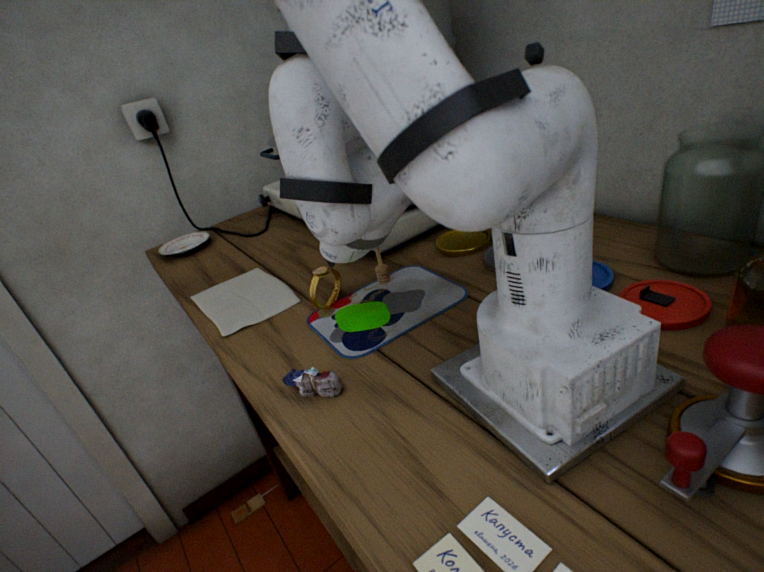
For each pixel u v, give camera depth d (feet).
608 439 1.321
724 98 1.919
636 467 1.249
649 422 1.360
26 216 3.270
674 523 1.111
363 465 1.429
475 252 2.462
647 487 1.197
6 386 3.741
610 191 2.502
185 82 3.562
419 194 0.926
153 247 3.599
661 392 1.387
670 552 1.060
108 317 3.765
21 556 4.221
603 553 1.084
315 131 1.293
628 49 2.127
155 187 3.665
